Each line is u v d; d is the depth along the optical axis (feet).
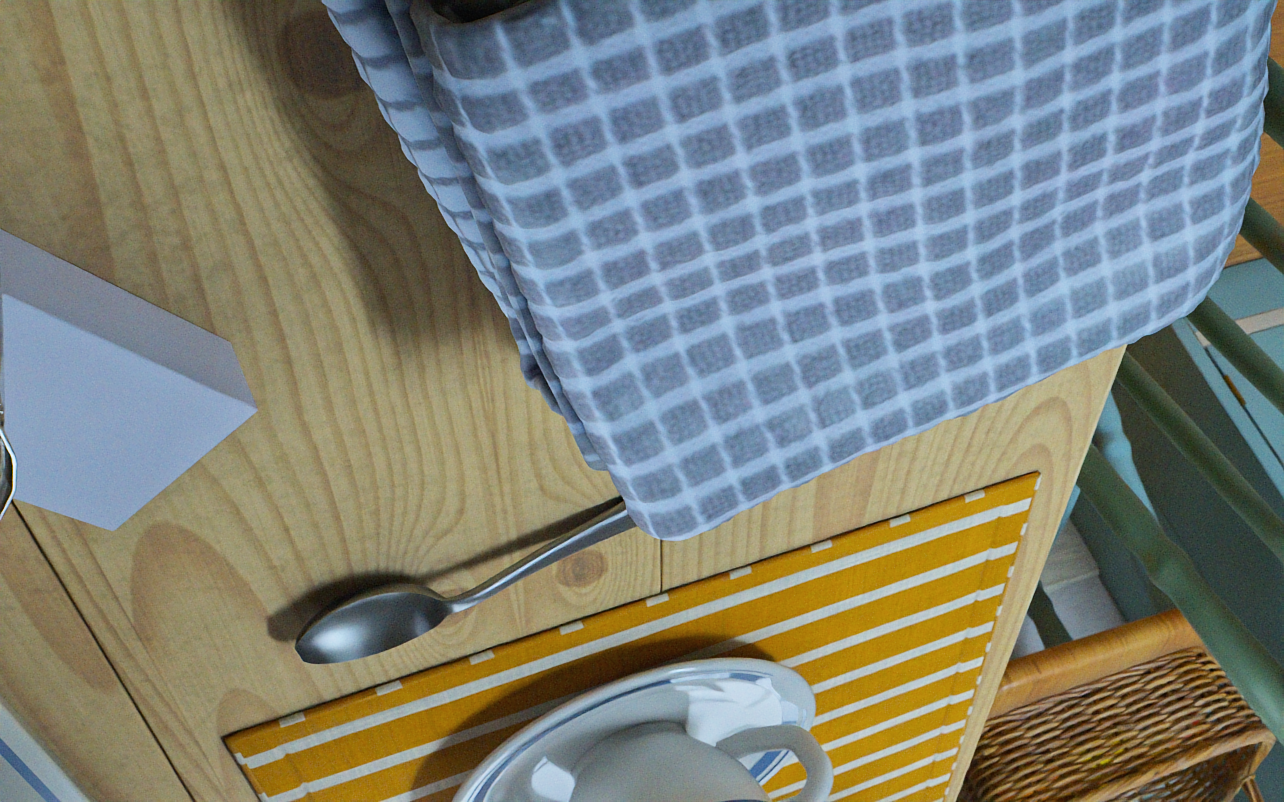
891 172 1.038
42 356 1.046
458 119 0.897
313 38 1.016
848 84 0.966
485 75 0.862
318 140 1.082
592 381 1.115
